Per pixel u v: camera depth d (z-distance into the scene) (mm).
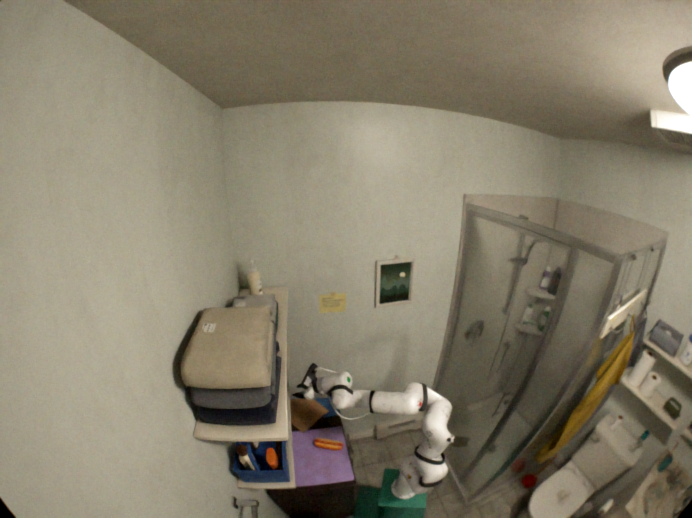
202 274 734
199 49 389
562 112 734
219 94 743
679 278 519
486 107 954
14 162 95
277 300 1101
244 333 567
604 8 112
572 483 685
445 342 1583
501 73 538
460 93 809
